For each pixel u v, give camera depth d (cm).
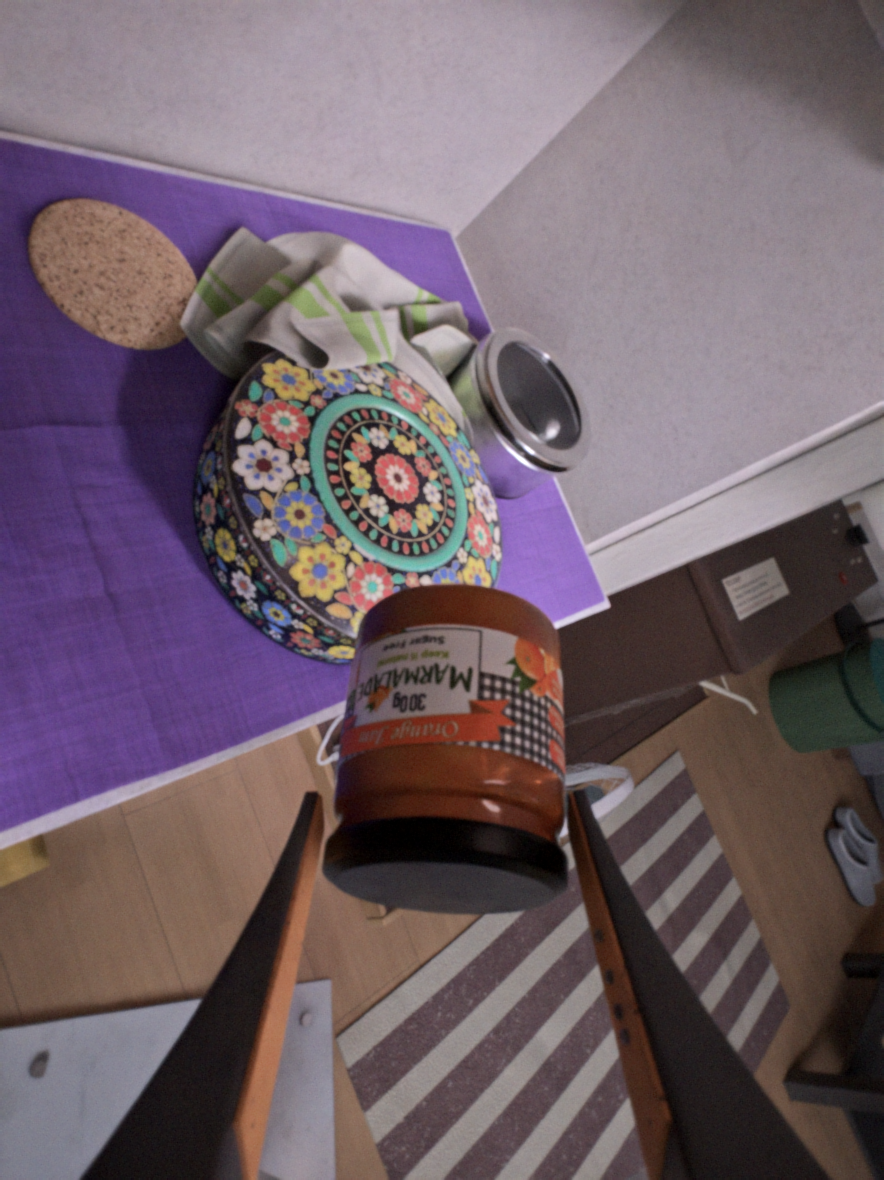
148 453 43.0
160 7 43.2
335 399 43.4
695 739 209.9
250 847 118.8
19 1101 89.3
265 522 38.5
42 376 40.3
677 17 59.2
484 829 17.7
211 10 44.5
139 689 38.1
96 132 49.6
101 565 38.9
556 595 63.2
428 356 52.4
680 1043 12.9
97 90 46.7
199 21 44.9
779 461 68.4
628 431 69.3
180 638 40.6
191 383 46.5
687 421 65.3
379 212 69.4
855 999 219.2
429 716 19.2
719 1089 12.1
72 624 37.2
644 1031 13.3
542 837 18.6
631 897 16.4
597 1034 151.1
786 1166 11.0
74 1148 91.2
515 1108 133.3
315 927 121.4
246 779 122.1
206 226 51.6
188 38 45.7
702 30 58.2
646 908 172.9
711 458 64.5
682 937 177.7
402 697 19.8
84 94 46.6
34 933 96.9
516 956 144.5
